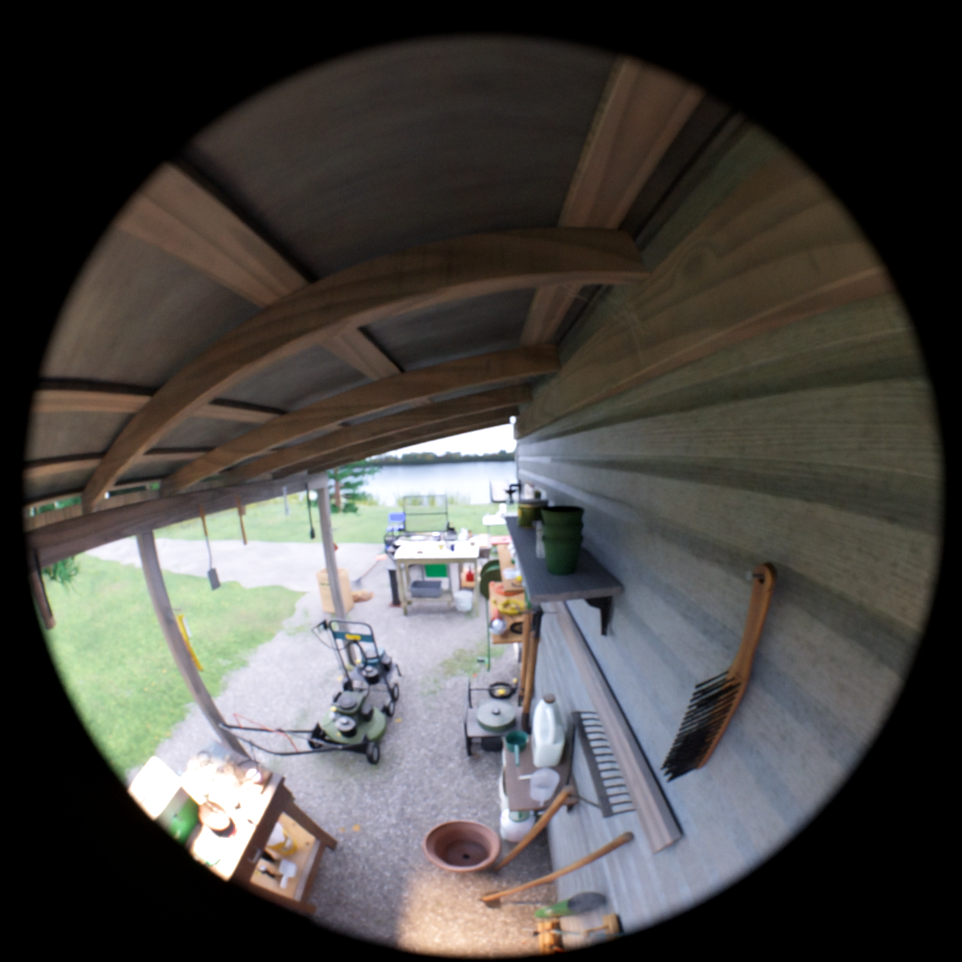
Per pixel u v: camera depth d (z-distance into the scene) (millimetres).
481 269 323
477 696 2527
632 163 159
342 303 326
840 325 82
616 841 282
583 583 657
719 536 317
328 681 2550
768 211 77
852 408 97
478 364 890
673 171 161
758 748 142
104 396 191
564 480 1158
